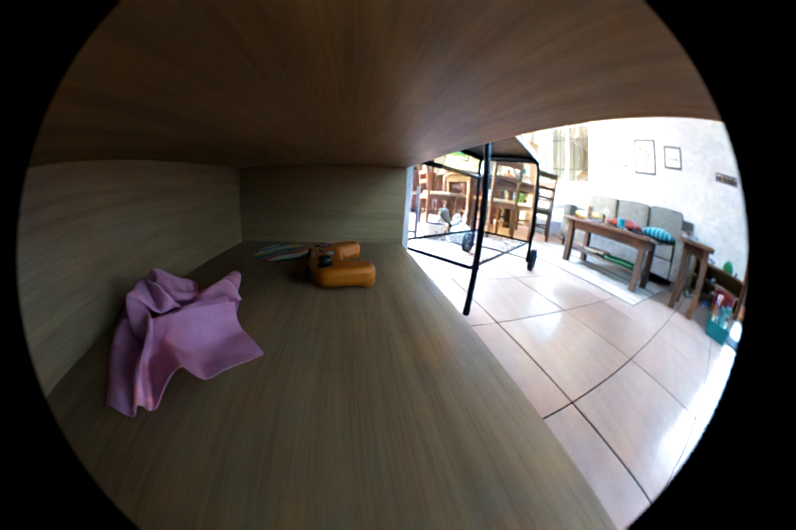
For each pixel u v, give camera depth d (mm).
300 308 229
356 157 367
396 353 172
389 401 124
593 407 307
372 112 137
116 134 62
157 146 128
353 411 115
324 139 224
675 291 593
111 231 118
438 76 78
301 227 503
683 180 772
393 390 134
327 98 110
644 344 443
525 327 717
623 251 1497
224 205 394
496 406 114
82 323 66
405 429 103
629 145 1570
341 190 491
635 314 674
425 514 52
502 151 1252
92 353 67
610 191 2127
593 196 2221
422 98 106
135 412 53
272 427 93
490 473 69
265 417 99
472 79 74
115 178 112
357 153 323
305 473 70
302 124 161
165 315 126
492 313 828
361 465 79
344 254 375
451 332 202
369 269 278
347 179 486
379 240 535
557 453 67
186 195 263
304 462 76
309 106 121
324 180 480
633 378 326
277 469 68
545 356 546
